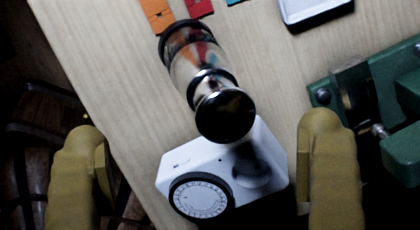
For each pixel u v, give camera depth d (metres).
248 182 0.459
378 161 0.569
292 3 0.458
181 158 0.465
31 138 0.965
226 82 0.335
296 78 0.496
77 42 0.431
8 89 1.207
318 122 0.248
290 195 0.558
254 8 0.455
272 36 0.471
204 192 0.450
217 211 0.465
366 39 0.496
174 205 0.465
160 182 0.459
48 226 0.193
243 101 0.315
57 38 0.425
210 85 0.331
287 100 0.504
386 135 0.445
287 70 0.490
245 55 0.473
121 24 0.433
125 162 0.492
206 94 0.314
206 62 0.356
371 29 0.493
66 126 1.066
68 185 0.223
